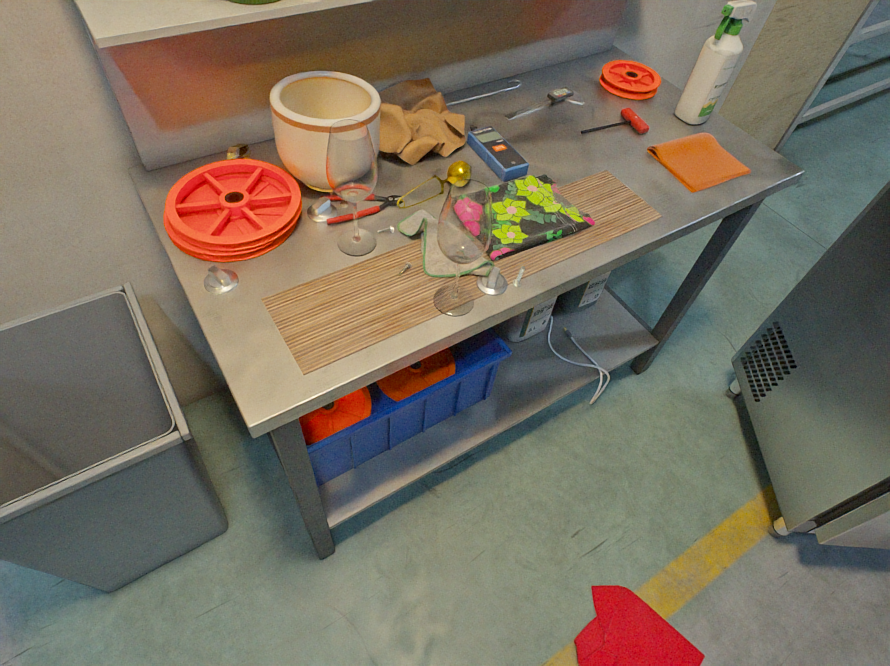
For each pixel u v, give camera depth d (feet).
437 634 4.510
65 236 3.651
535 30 4.355
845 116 10.209
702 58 4.013
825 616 4.841
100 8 2.580
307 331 2.818
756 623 4.760
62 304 3.725
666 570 4.968
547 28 4.407
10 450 4.092
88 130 3.268
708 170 3.942
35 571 4.556
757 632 4.717
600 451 5.636
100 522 3.567
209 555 4.736
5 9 2.686
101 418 4.533
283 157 3.258
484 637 4.525
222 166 3.356
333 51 3.570
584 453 5.608
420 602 4.645
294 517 4.987
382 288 3.036
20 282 3.709
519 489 5.319
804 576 5.036
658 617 4.717
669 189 3.800
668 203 3.705
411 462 4.701
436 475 5.337
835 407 4.435
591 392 6.064
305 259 3.126
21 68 2.885
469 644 4.485
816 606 4.886
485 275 3.102
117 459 3.108
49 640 4.274
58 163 3.309
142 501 3.656
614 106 4.409
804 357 4.845
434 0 3.700
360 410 4.812
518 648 4.496
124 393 4.486
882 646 4.731
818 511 4.522
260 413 2.520
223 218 3.098
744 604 4.846
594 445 5.672
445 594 4.698
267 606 4.535
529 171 3.797
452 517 5.102
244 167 3.398
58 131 3.187
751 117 7.824
